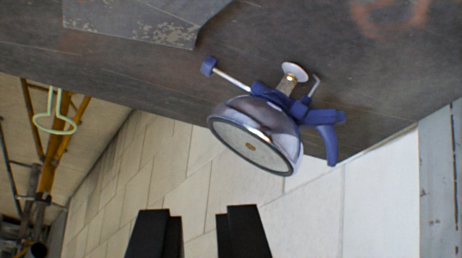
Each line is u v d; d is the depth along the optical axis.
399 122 0.646
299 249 1.011
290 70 0.547
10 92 2.716
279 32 0.510
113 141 3.063
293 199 1.080
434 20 0.466
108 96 0.655
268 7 0.478
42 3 0.495
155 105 0.665
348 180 0.926
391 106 0.614
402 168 0.804
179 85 0.616
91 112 2.843
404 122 0.645
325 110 0.537
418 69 0.540
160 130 2.153
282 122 0.499
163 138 2.084
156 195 1.981
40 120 2.996
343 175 0.949
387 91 0.585
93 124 2.976
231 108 0.502
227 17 0.496
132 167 2.451
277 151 0.493
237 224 0.089
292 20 0.491
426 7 0.452
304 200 1.041
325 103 0.623
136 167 2.376
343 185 0.942
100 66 0.593
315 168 1.035
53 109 2.852
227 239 0.086
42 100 2.768
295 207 1.065
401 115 0.630
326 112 0.536
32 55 0.582
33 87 2.123
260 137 0.489
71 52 0.571
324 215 0.965
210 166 1.550
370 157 0.885
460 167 0.579
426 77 0.551
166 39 0.518
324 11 0.475
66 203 4.445
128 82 0.620
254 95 0.552
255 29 0.509
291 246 1.040
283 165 0.522
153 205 1.984
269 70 0.571
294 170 0.517
